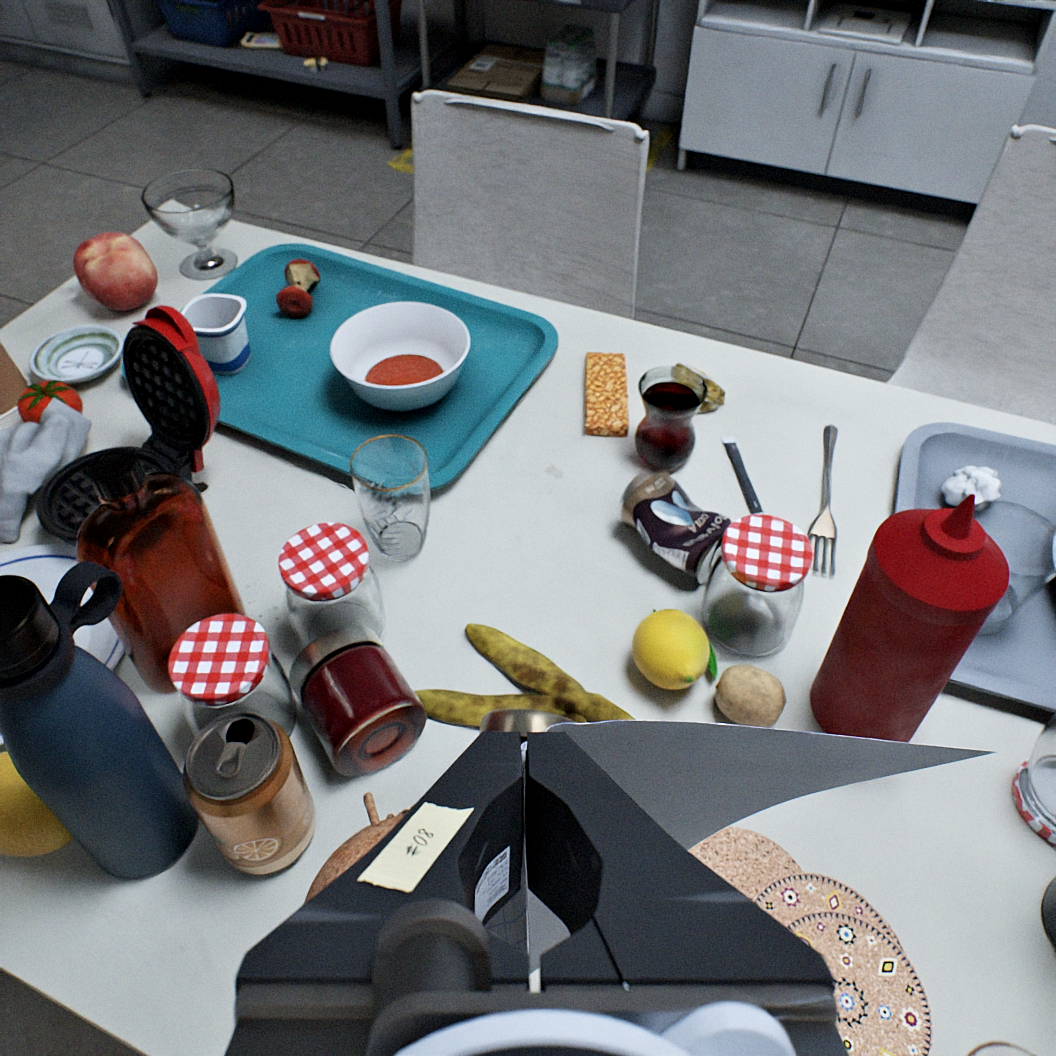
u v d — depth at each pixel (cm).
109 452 58.4
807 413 92.0
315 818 61.5
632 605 75.4
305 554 66.8
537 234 141.2
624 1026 10.1
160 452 83.0
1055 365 138.1
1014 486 84.0
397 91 281.7
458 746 66.6
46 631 45.1
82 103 319.8
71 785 50.1
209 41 305.1
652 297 233.3
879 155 251.4
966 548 52.6
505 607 75.4
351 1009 12.3
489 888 17.6
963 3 246.9
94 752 49.8
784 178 272.7
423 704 68.1
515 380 93.8
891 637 56.6
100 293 100.4
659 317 227.2
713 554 75.0
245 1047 11.8
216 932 57.7
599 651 72.3
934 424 87.4
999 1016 54.0
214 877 60.2
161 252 114.4
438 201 142.1
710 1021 10.4
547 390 94.9
